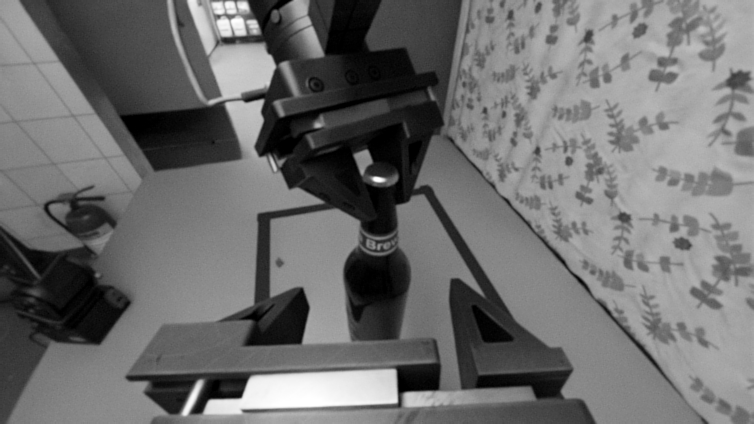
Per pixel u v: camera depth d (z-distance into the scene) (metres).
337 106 0.138
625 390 0.502
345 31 0.134
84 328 0.514
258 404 0.069
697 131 0.420
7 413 1.028
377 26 1.080
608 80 0.533
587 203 0.628
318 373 0.075
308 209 0.842
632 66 0.487
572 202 0.660
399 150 0.166
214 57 4.563
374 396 0.069
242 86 3.597
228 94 3.391
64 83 1.040
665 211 0.483
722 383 0.436
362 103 0.151
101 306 0.545
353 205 0.163
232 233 0.765
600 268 0.625
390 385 0.071
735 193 0.392
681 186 0.456
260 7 0.147
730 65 0.374
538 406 0.063
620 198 0.552
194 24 1.943
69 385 0.489
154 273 0.666
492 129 0.906
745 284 0.399
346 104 0.141
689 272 0.459
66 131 1.143
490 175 0.948
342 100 0.136
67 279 0.461
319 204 0.859
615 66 0.516
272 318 0.101
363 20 0.133
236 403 0.075
